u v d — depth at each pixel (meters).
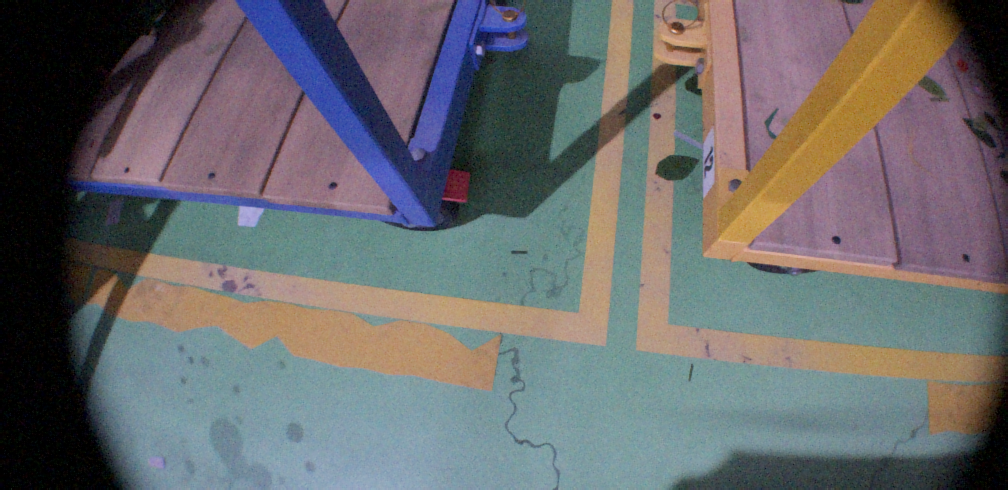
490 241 0.614
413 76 0.463
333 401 0.545
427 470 0.512
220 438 0.532
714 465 0.499
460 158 0.665
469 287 0.592
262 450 0.525
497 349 0.560
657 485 0.495
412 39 0.483
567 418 0.527
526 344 0.561
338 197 0.414
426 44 0.479
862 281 0.568
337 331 0.577
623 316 0.568
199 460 0.521
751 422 0.514
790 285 0.572
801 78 0.441
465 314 0.577
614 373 0.543
